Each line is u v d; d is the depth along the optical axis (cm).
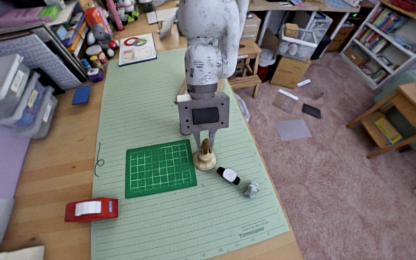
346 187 118.2
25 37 44.3
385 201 110.9
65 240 39.3
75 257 37.4
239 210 45.1
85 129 58.7
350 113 158.3
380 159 130.5
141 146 55.2
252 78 145.8
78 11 72.1
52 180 48.1
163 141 56.4
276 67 159.6
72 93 68.6
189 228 42.5
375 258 91.0
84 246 39.0
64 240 39.3
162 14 107.7
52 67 57.6
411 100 90.1
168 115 62.2
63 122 60.3
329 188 118.2
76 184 47.9
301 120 152.2
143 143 55.8
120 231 41.5
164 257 38.7
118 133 57.7
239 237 41.5
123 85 70.6
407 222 101.9
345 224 103.9
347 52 200.7
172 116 62.0
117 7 95.5
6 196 42.8
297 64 145.9
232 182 48.8
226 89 69.8
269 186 48.7
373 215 105.9
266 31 190.7
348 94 173.3
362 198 113.1
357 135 144.1
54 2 54.9
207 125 40.0
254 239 41.2
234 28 28.7
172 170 50.8
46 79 59.9
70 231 40.7
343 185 119.1
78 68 67.1
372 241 96.6
